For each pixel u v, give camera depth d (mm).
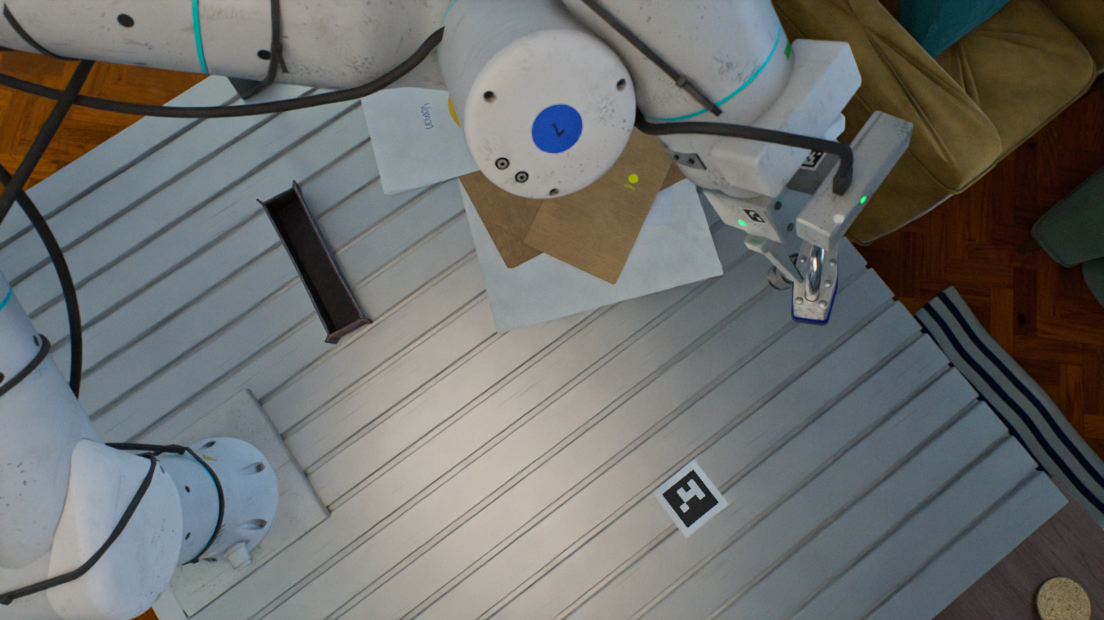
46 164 1841
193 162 965
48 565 444
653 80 375
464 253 941
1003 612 1230
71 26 360
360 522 871
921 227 1818
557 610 852
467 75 361
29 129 1861
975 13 1326
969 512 877
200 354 912
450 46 402
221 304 925
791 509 877
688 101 382
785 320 924
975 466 889
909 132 408
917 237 1813
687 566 863
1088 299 1782
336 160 971
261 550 848
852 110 1335
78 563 445
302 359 911
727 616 851
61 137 1857
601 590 857
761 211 458
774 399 904
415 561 862
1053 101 1417
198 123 987
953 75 1430
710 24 346
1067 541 1254
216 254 939
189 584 840
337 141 972
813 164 429
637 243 943
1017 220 1823
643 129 404
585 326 922
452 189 959
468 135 362
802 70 393
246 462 840
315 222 937
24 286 929
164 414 897
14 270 933
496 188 955
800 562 864
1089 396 1733
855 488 882
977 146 1229
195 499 697
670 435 894
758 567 863
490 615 862
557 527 871
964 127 1235
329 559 863
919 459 890
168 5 363
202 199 954
